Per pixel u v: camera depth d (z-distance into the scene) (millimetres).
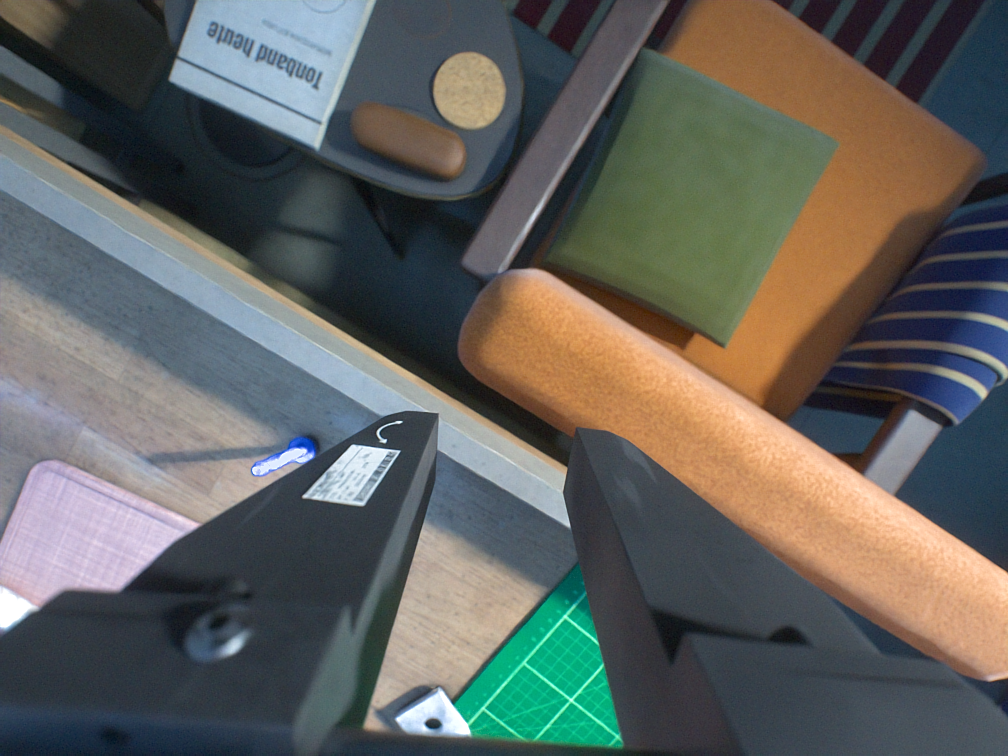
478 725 298
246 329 214
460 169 514
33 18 756
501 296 275
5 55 644
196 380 275
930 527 310
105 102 1003
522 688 296
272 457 238
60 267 267
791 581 67
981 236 542
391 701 298
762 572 68
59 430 277
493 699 296
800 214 620
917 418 538
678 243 546
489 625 294
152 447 279
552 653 294
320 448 281
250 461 281
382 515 71
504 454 229
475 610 293
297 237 1039
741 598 62
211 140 1004
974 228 554
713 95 523
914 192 608
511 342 277
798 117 596
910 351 556
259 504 71
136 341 272
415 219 1040
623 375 277
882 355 604
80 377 274
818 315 645
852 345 651
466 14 518
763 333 654
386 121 490
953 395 511
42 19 767
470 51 522
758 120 524
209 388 276
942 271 561
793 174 533
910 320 566
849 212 616
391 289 1055
